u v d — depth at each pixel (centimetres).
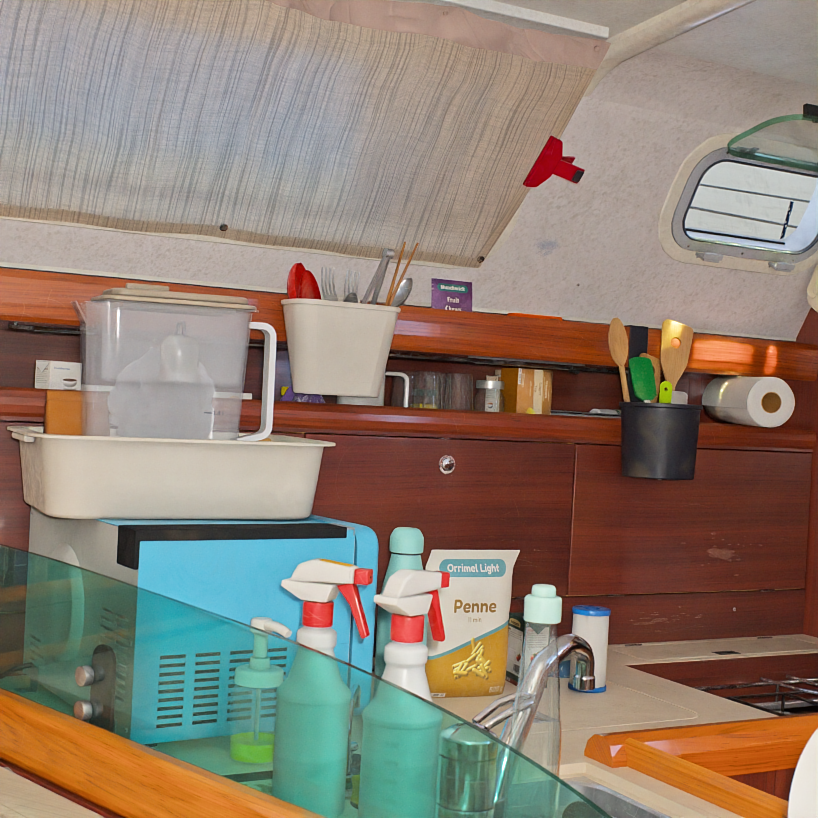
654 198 241.5
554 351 239.0
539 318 237.8
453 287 232.8
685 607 255.9
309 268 220.2
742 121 239.5
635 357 243.8
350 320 208.2
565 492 241.1
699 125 236.4
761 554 265.1
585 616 203.9
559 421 239.5
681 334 250.6
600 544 245.4
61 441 163.5
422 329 225.4
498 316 233.4
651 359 248.4
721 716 192.4
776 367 265.5
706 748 168.8
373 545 172.4
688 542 255.7
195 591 158.6
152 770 139.5
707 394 266.4
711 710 196.1
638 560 249.9
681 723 186.7
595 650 203.7
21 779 153.6
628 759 162.2
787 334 275.7
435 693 194.2
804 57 215.1
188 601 158.1
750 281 262.9
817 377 271.5
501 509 234.5
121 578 158.9
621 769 160.9
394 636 127.9
